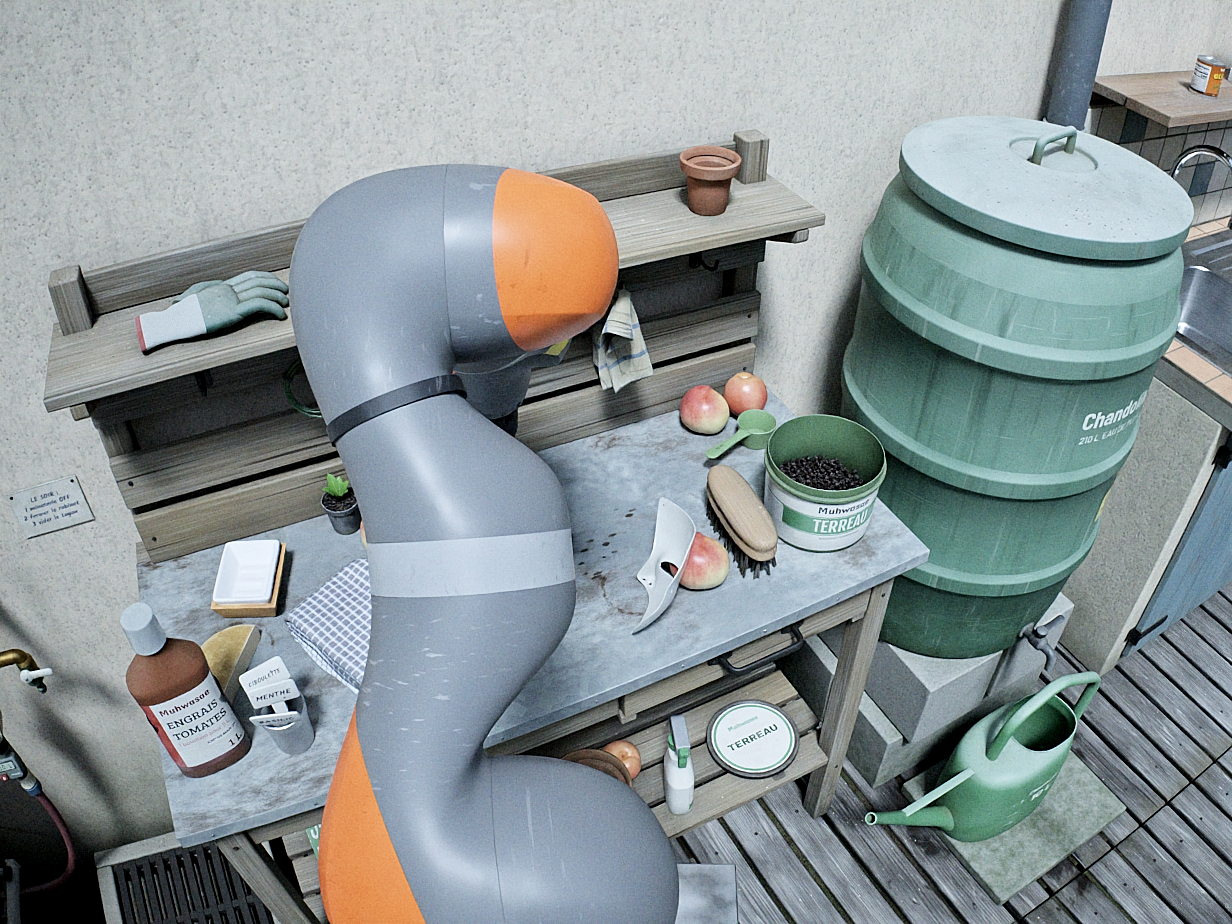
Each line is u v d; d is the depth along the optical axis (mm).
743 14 1380
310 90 1083
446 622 513
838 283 1812
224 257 1088
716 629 1237
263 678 971
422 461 530
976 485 1468
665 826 1566
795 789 1928
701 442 1564
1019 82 1794
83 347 961
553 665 1158
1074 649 2280
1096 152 1464
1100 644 2193
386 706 506
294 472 1267
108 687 1325
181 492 1163
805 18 1445
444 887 472
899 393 1492
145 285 1039
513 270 561
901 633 1750
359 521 1308
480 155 1269
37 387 1037
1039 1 1704
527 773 548
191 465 1154
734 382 1589
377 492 532
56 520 1136
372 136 1164
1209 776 1979
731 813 1865
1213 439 1783
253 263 1116
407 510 524
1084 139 1535
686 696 1817
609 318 1327
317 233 548
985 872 1739
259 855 992
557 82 1276
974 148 1427
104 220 999
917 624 1709
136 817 1496
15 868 1199
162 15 922
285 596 1187
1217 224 2471
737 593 1295
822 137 1596
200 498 1195
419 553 519
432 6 1117
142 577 1165
